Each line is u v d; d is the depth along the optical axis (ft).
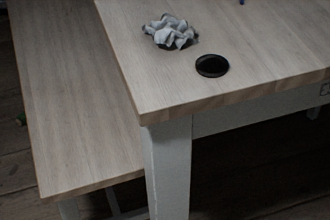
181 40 2.369
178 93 2.173
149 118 2.119
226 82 2.218
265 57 2.347
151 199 2.869
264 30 2.519
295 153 5.004
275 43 2.430
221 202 4.580
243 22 2.582
